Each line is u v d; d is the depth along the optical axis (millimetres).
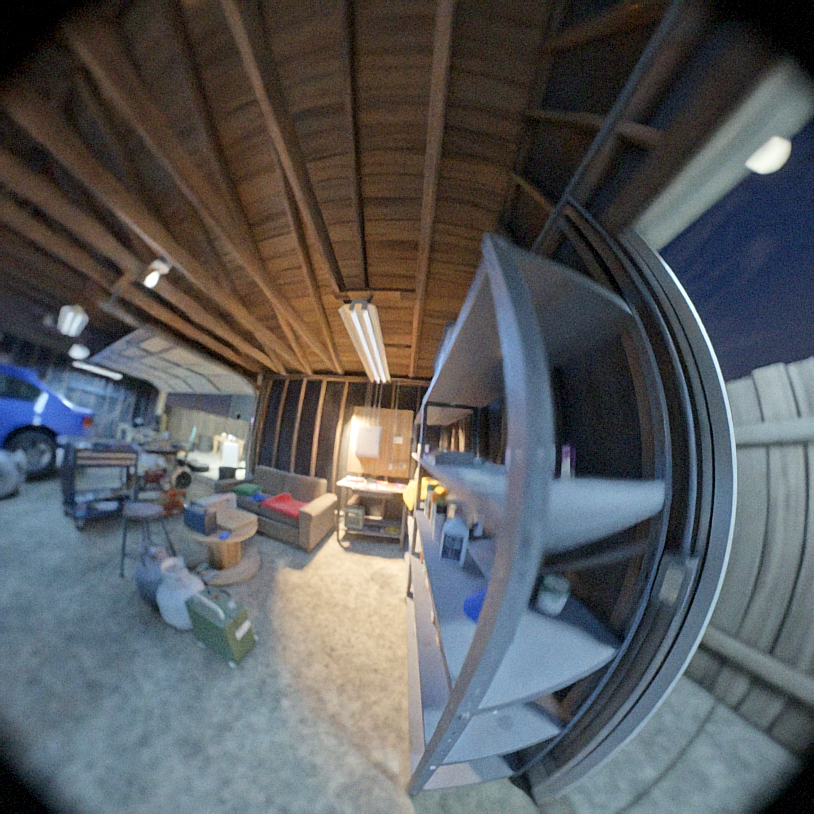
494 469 709
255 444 2676
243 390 2681
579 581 349
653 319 188
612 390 389
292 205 784
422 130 398
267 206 765
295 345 2267
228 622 358
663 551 125
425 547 712
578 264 433
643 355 220
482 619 146
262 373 2891
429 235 1055
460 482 395
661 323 164
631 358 269
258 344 2316
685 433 137
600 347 424
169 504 1238
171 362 1545
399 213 976
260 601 767
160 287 601
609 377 399
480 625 144
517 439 178
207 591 445
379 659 565
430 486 1180
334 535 2187
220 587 705
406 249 1269
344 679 402
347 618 866
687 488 117
